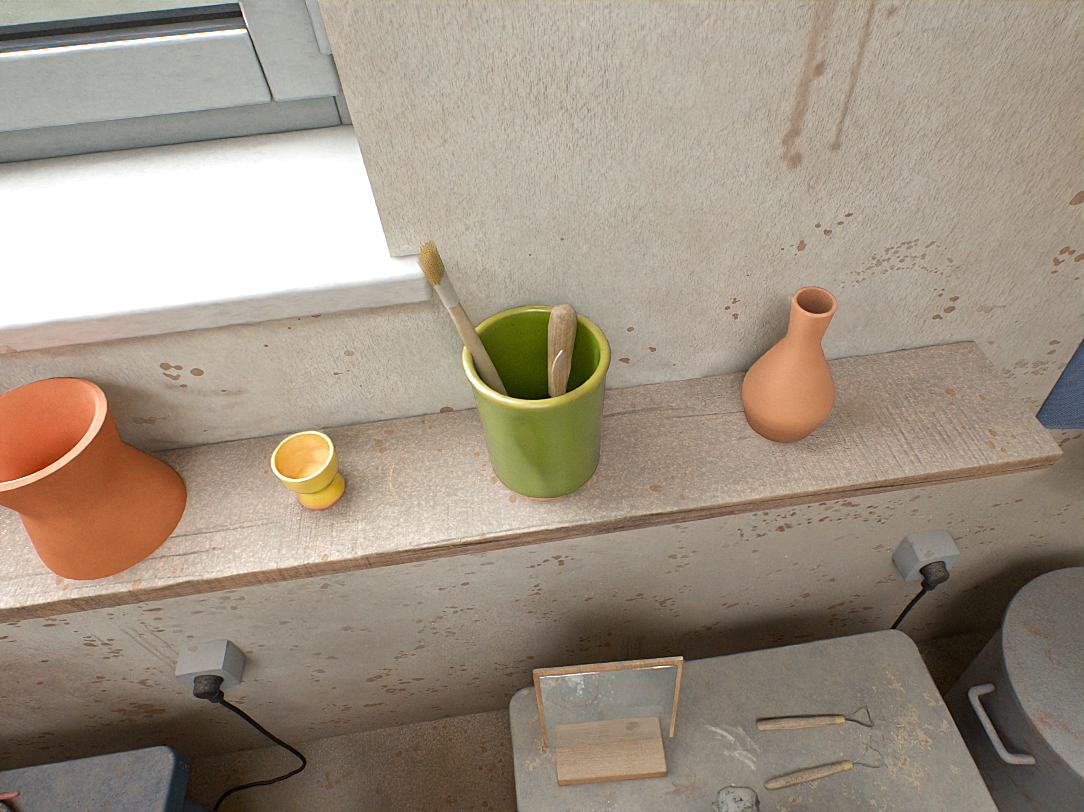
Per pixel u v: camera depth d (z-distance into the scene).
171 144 0.653
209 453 0.631
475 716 1.324
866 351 0.678
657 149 0.482
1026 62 0.472
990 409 0.622
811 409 0.564
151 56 0.573
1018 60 0.470
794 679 0.956
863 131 0.494
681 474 0.591
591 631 1.106
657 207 0.518
